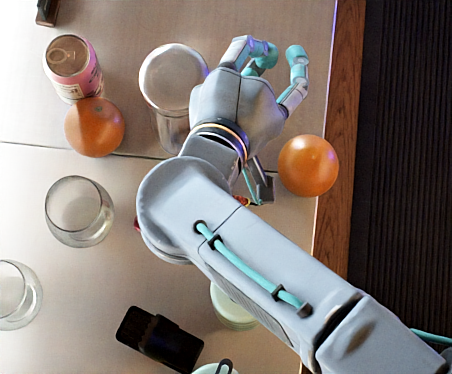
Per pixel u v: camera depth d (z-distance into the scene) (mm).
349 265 2357
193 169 987
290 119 1491
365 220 2372
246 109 1071
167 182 985
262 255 910
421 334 865
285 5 1524
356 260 2356
